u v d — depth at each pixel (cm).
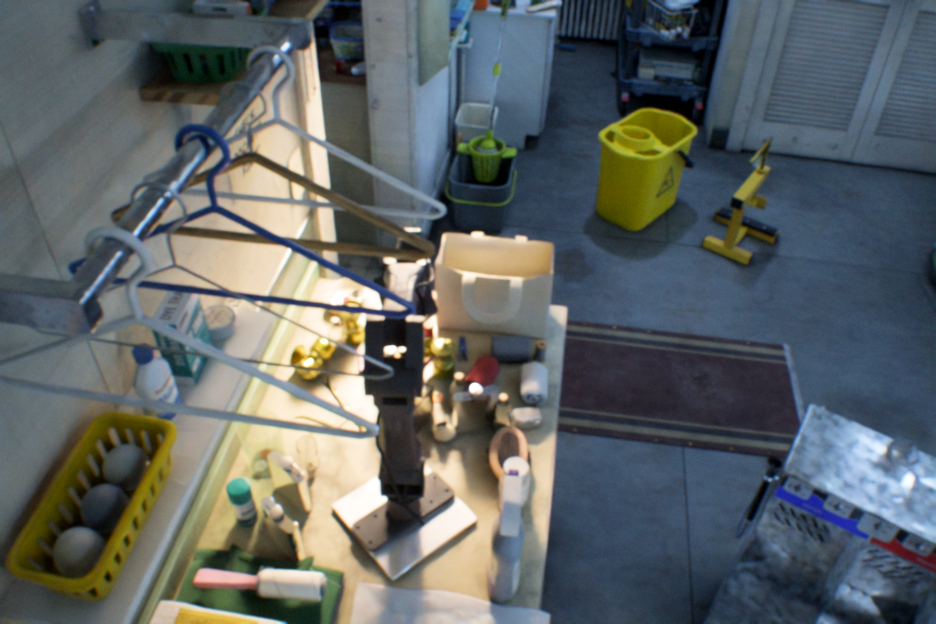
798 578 188.1
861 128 409.6
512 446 150.8
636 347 307.3
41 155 84.7
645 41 424.9
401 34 268.1
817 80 396.8
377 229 328.3
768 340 312.9
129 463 93.9
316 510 143.6
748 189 334.1
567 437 272.5
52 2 82.5
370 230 345.1
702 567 234.5
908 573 186.9
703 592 228.1
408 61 275.1
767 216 381.5
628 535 242.9
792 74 398.4
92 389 101.1
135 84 102.5
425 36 278.7
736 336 314.2
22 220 82.9
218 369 114.4
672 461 265.4
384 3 261.3
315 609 125.3
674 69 448.0
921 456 164.6
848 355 307.3
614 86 488.0
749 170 414.8
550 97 473.0
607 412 281.2
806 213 384.9
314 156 178.2
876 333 317.8
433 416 161.8
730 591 183.1
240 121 138.6
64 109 87.8
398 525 139.5
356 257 347.0
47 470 92.5
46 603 85.2
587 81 492.3
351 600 130.1
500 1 372.7
